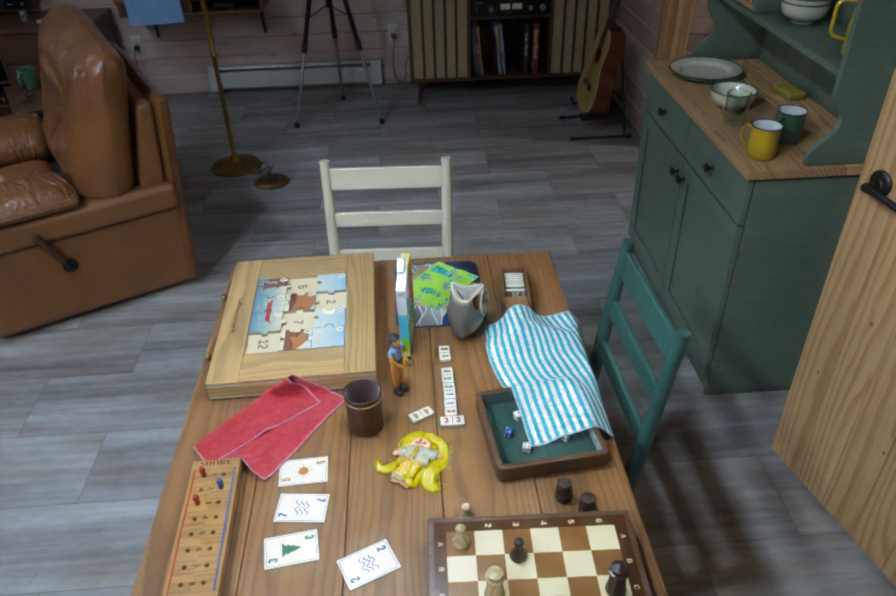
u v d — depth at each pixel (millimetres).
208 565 1193
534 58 4833
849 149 2059
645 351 2782
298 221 3664
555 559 1134
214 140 4521
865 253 1831
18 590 2011
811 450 2167
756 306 2362
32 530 2173
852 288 1894
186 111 4935
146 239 2985
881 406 1874
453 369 1598
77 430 2509
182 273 3144
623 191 3846
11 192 2664
